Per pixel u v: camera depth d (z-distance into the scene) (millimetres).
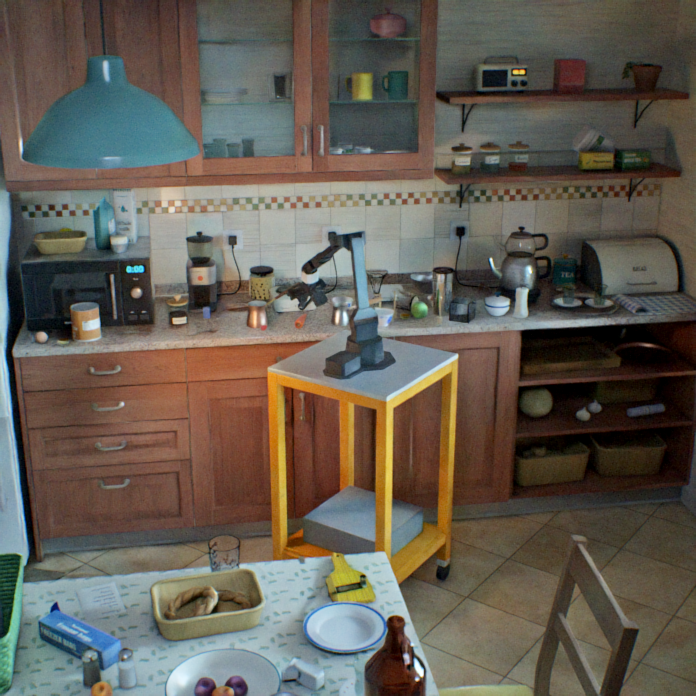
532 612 3801
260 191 4348
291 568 2684
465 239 4556
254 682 2215
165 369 3938
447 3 4225
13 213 4189
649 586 3961
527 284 4333
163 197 4291
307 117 3958
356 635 2404
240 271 4448
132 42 3768
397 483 4263
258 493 4177
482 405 4209
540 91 4334
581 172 4360
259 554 4178
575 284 4576
